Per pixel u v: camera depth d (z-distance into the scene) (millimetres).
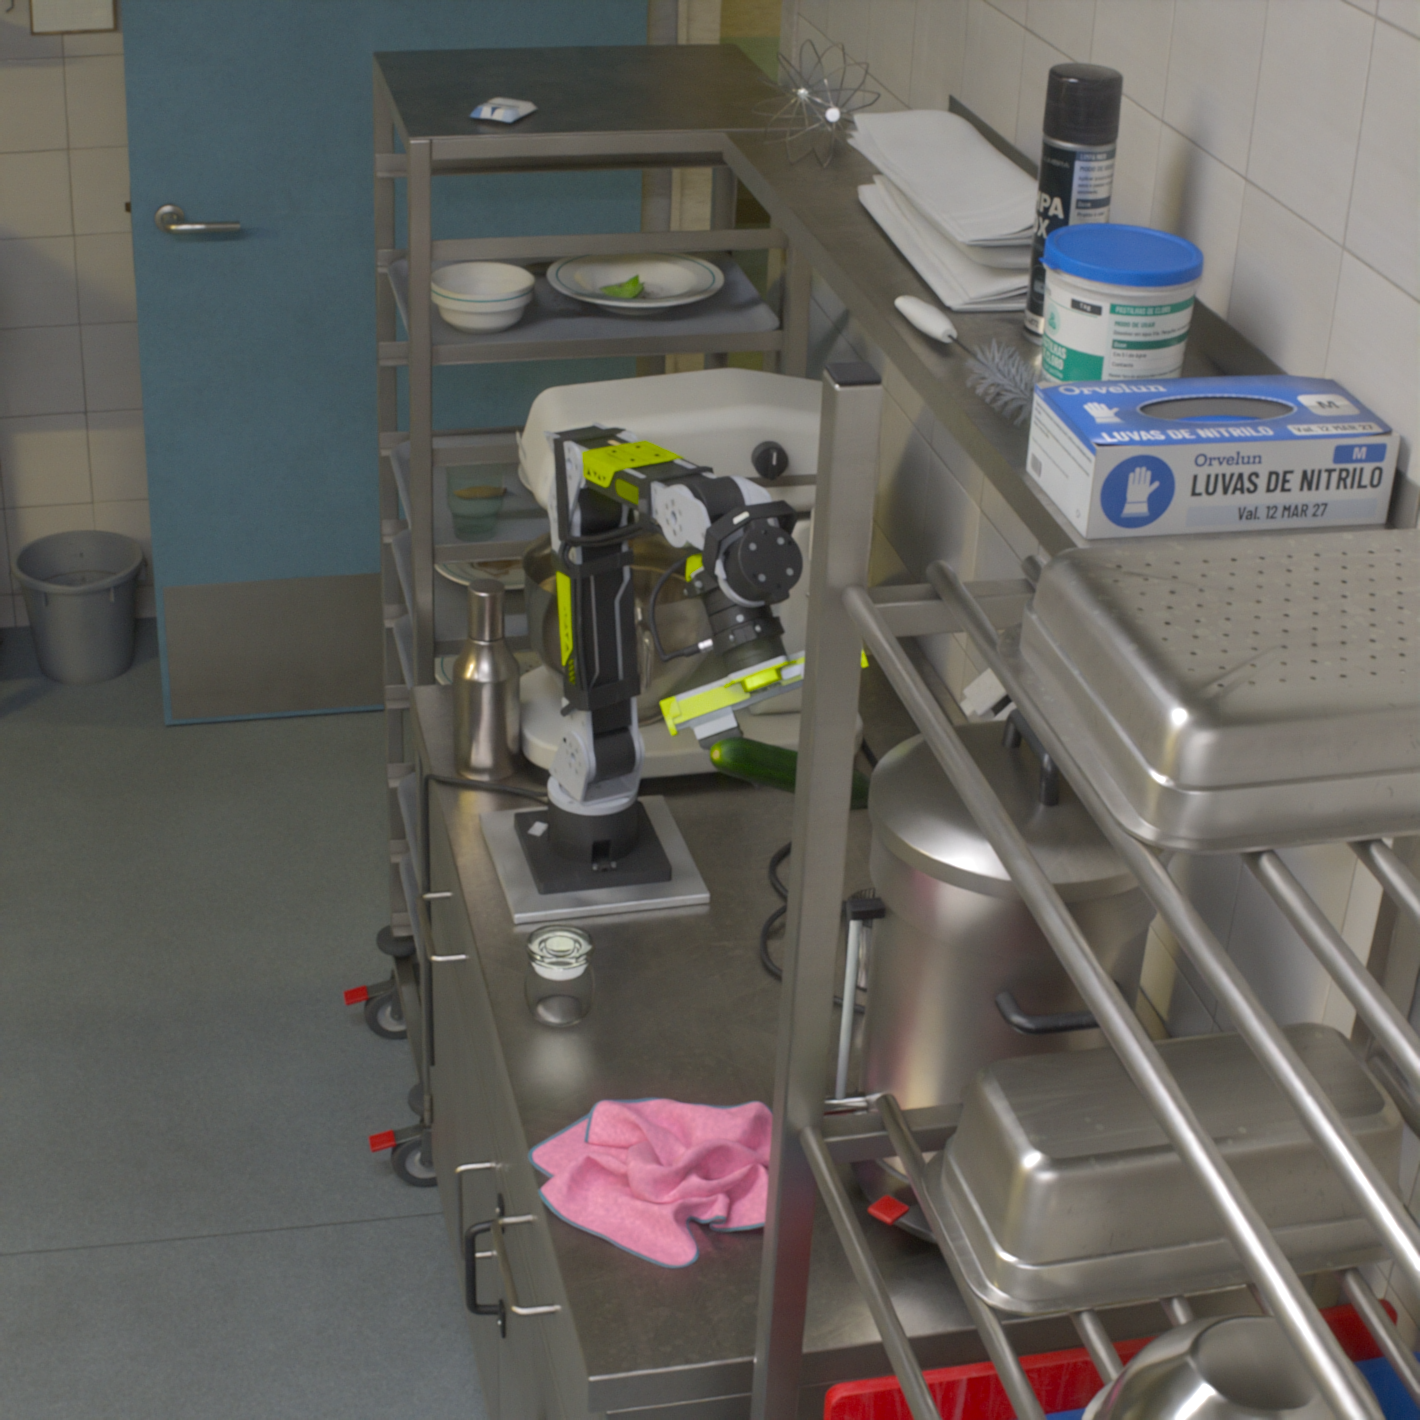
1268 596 1336
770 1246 1739
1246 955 2065
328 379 4291
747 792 2707
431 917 2991
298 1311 3186
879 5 2872
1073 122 1943
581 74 2951
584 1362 1910
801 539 2663
